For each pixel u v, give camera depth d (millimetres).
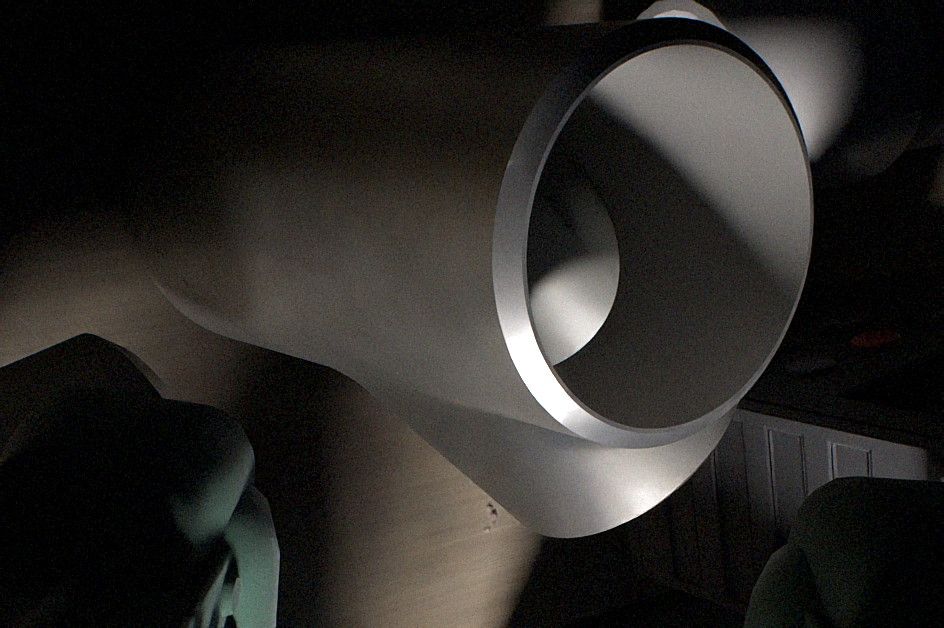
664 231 176
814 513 103
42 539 94
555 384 145
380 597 254
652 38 141
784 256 161
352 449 243
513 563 269
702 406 159
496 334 143
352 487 245
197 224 192
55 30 201
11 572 95
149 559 94
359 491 246
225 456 99
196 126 193
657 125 169
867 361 240
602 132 178
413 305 154
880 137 239
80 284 211
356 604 252
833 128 231
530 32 152
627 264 182
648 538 263
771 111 153
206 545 97
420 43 166
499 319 141
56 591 92
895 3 236
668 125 168
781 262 162
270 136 176
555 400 146
